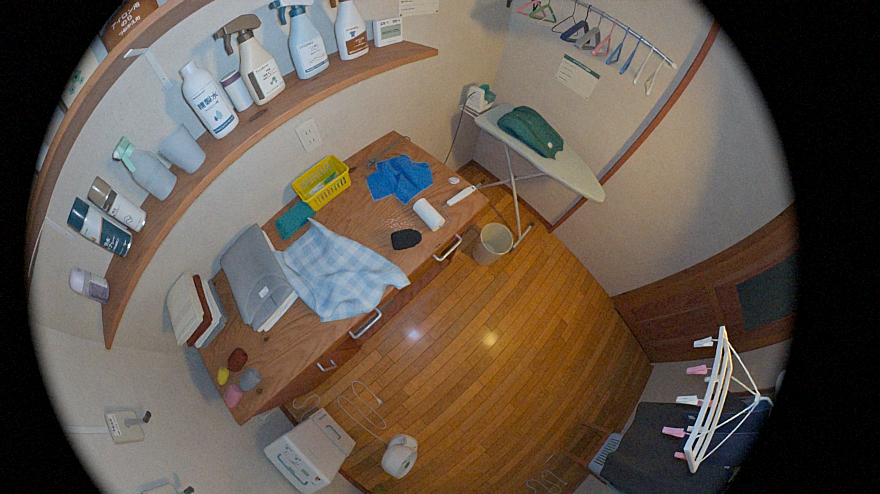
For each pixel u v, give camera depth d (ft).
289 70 1.289
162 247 1.324
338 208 2.465
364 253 2.271
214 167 0.925
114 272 0.697
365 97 2.137
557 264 4.996
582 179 2.776
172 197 0.878
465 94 3.292
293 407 3.898
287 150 1.969
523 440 3.618
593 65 1.766
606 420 3.514
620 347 4.184
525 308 4.655
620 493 1.297
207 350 1.873
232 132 1.032
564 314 4.577
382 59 1.268
